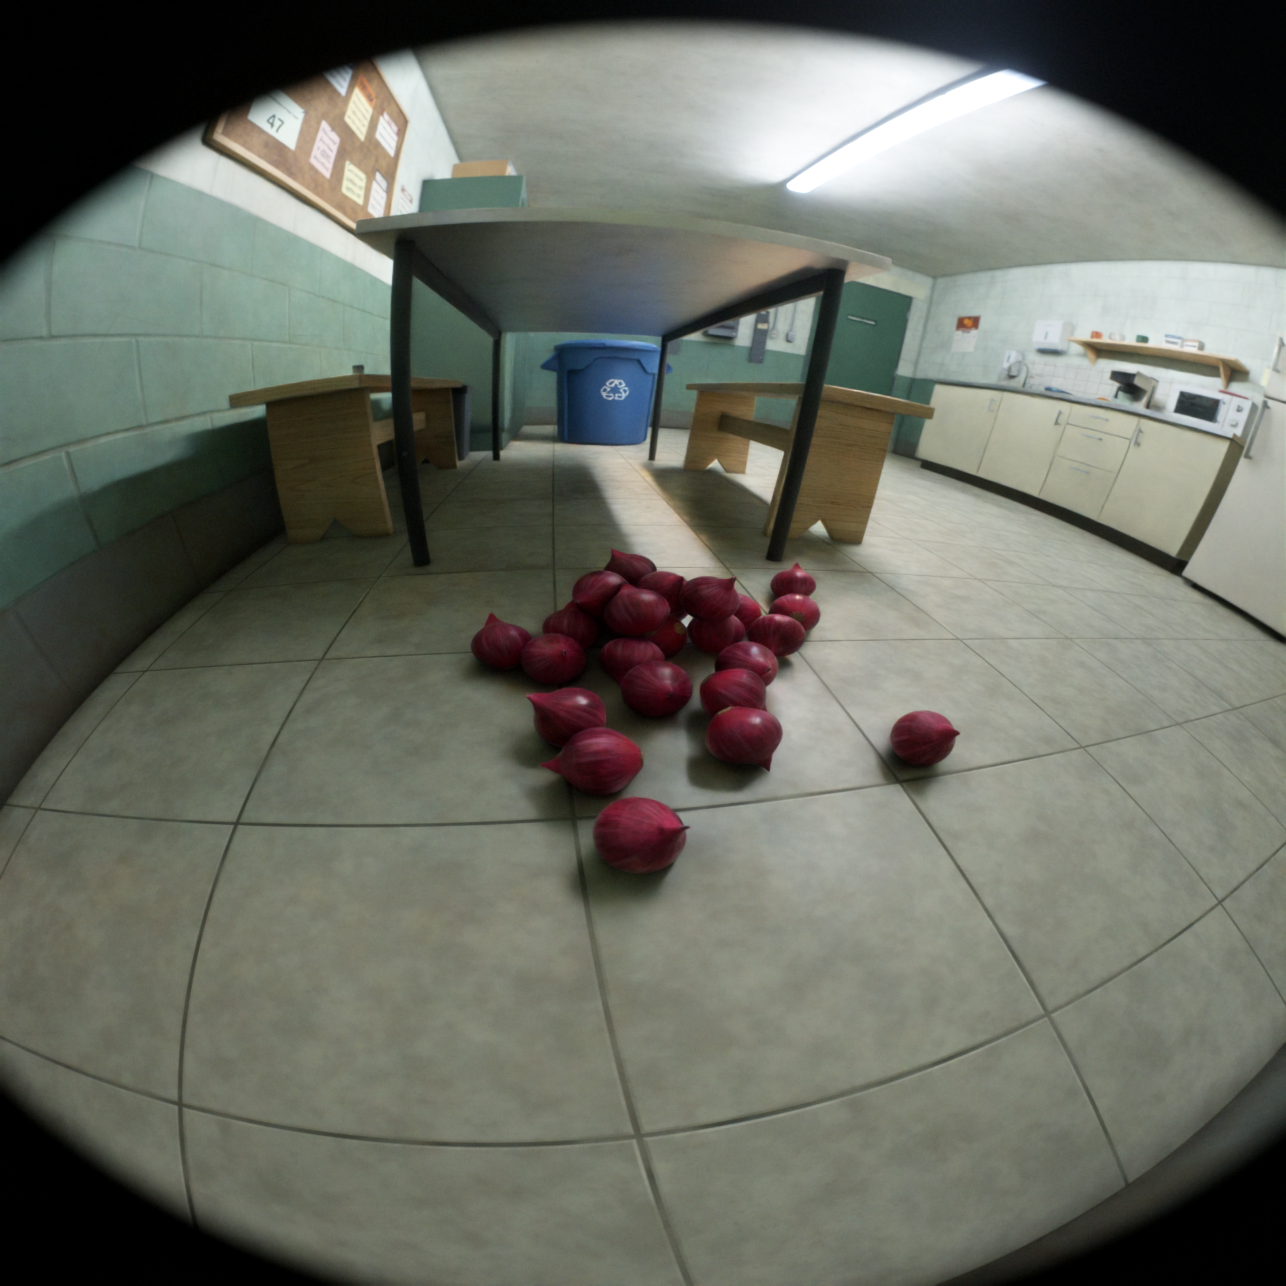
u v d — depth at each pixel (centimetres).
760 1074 22.1
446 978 26.6
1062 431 204.3
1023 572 117.2
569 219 39.5
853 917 33.5
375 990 24.6
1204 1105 11.4
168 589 62.6
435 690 53.9
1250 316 86.2
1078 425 192.6
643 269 65.4
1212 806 43.2
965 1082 20.1
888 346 350.0
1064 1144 13.2
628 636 56.5
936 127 62.9
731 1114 19.4
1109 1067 18.4
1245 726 60.6
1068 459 217.4
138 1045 14.1
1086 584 119.0
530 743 48.0
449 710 51.1
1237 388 121.7
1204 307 107.8
